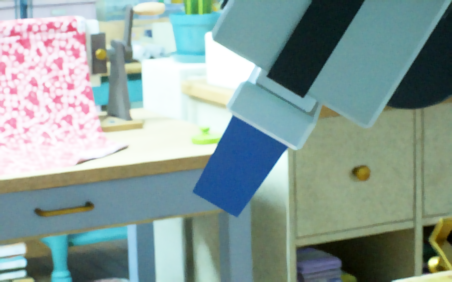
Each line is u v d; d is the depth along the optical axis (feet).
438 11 1.196
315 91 1.244
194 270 9.891
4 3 20.008
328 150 8.497
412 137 8.784
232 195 1.354
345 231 8.660
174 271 10.250
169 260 10.319
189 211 8.241
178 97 9.821
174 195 8.177
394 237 9.161
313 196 8.495
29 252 15.930
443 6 1.195
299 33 1.224
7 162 7.974
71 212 7.749
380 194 8.733
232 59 8.938
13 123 8.580
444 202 8.986
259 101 1.256
